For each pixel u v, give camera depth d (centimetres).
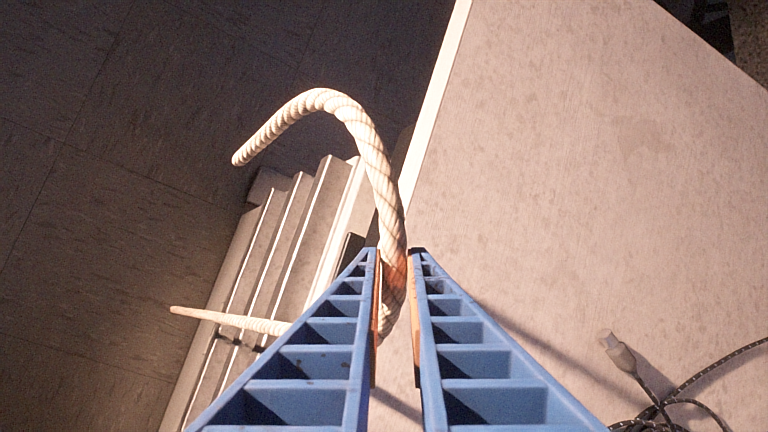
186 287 99.5
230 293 72.0
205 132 103.8
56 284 90.9
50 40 94.3
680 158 46.8
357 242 41.7
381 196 16.3
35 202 90.8
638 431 41.5
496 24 39.8
